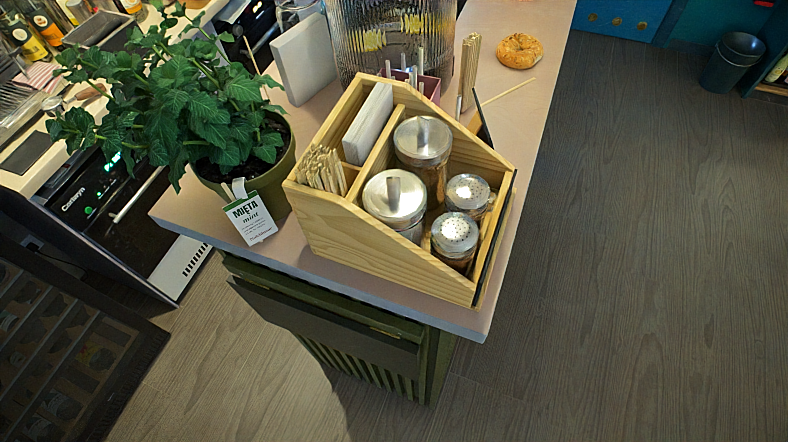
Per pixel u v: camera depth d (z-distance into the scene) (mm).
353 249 503
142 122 426
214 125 439
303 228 511
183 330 1756
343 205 422
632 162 2097
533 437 1460
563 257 1835
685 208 1932
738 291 1697
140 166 1415
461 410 1525
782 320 1619
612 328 1651
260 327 1744
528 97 715
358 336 780
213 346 1711
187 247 1757
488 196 480
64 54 365
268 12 1805
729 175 2019
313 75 722
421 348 844
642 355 1587
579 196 2004
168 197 643
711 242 1828
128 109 399
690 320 1646
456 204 477
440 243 449
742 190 1966
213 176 519
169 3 1467
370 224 431
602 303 1710
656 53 2553
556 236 1894
